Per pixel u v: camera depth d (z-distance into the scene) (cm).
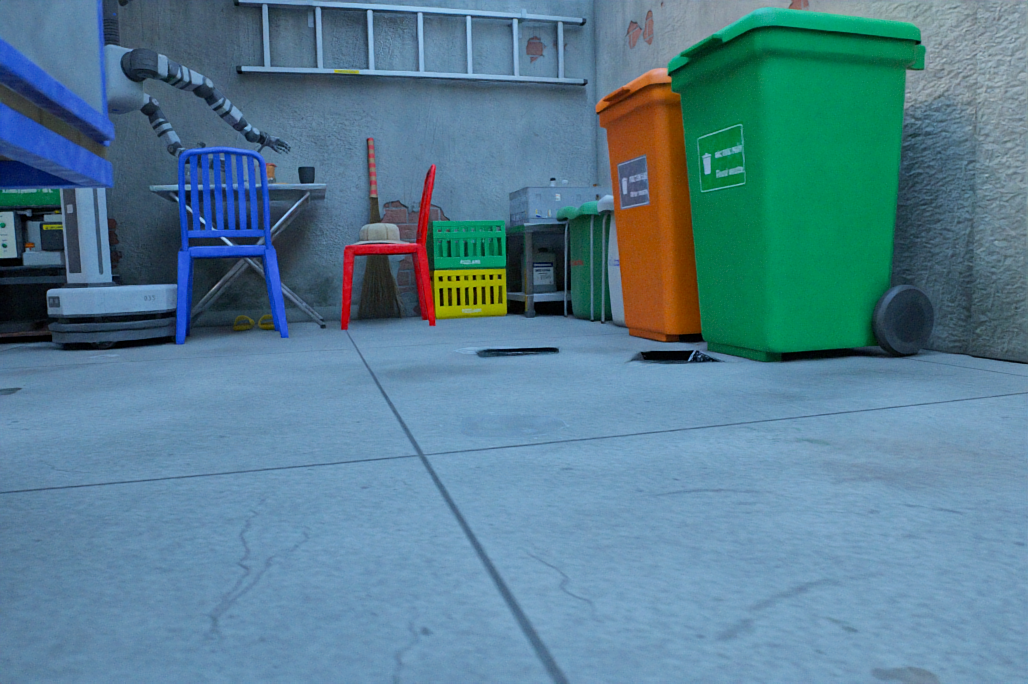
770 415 126.5
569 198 388.1
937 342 204.3
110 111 293.7
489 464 100.5
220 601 59.9
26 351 279.1
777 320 187.0
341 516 80.6
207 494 89.7
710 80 198.6
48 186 83.0
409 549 70.6
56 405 155.8
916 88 205.4
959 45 190.0
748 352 199.2
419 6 402.9
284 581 63.7
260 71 376.7
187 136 377.1
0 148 58.0
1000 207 178.8
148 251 377.5
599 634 53.2
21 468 103.5
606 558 67.1
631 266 263.7
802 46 175.2
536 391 158.0
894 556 64.8
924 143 204.2
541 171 431.8
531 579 63.0
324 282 404.0
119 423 134.8
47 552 71.1
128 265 375.5
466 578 63.6
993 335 183.1
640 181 247.8
